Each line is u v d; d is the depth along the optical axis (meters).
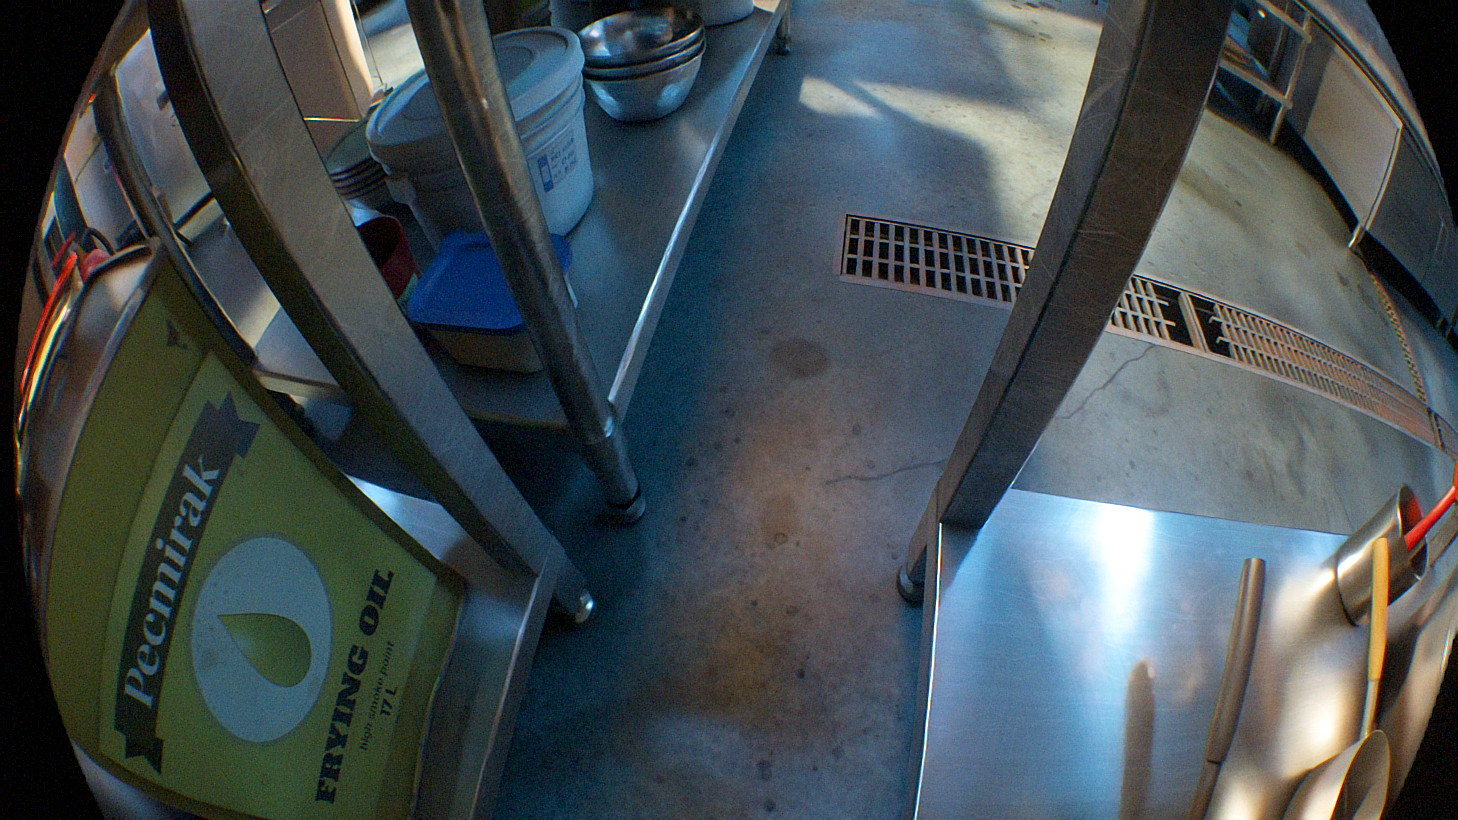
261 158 0.135
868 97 1.089
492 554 0.398
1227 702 0.249
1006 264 0.802
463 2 0.195
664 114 0.748
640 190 0.658
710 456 0.646
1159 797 0.279
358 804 0.257
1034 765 0.310
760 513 0.607
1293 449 0.598
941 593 0.381
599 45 0.743
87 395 0.092
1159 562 0.375
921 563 0.471
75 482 0.085
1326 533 0.358
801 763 0.472
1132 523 0.395
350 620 0.272
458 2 0.192
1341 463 0.572
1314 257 0.864
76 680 0.063
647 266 0.582
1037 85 1.168
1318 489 0.556
